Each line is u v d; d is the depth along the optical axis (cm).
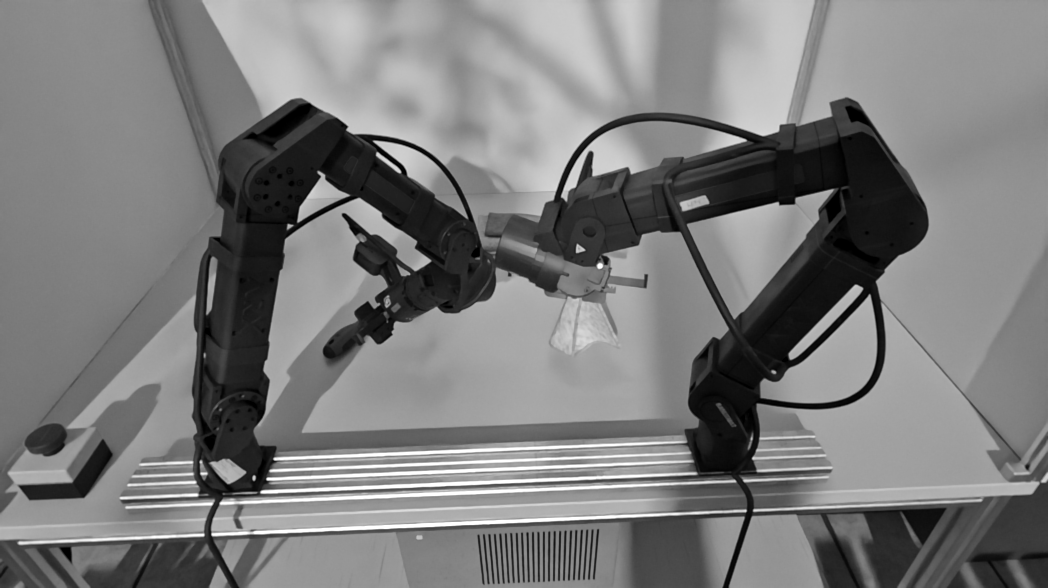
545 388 88.4
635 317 101.9
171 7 116.1
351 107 128.5
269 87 125.4
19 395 81.0
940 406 84.4
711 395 65.8
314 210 135.6
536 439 80.6
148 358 95.2
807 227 125.9
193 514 72.0
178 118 122.5
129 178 106.1
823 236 53.0
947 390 86.9
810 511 77.1
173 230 119.3
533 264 62.9
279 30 119.3
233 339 62.5
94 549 158.3
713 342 67.8
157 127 115.1
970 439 79.5
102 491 74.9
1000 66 77.7
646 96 129.7
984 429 80.8
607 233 58.5
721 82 128.6
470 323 101.2
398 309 83.2
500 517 73.5
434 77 125.6
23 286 82.3
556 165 137.9
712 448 70.8
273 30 119.2
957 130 85.6
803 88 128.1
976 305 83.2
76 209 92.9
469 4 117.9
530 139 134.1
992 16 78.7
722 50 124.8
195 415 65.0
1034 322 74.0
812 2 120.2
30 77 84.8
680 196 54.8
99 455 76.9
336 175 62.3
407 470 73.1
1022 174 75.0
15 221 81.4
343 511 72.0
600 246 58.8
